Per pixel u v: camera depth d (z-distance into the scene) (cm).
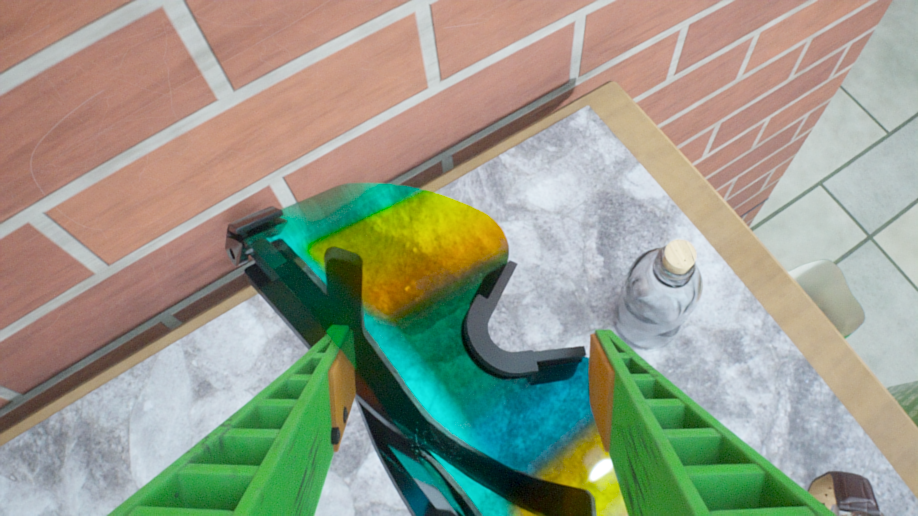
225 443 10.8
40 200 31.8
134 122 31.5
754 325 40.8
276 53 33.2
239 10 30.0
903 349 122.2
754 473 9.5
